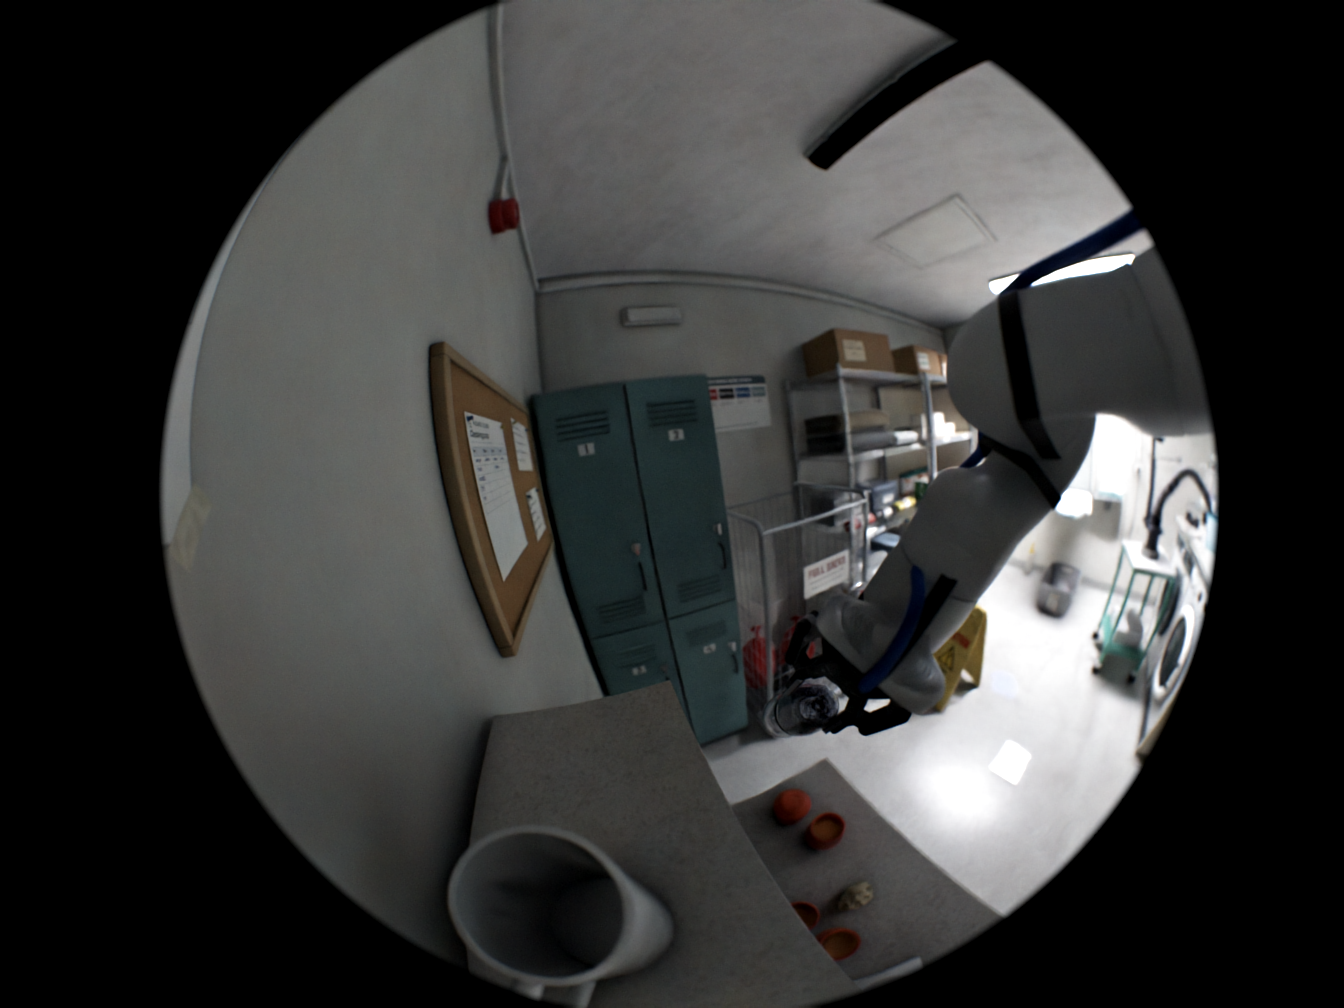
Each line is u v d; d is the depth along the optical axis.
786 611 1.857
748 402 1.587
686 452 1.009
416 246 0.178
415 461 0.227
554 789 0.149
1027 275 0.054
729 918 0.050
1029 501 0.095
